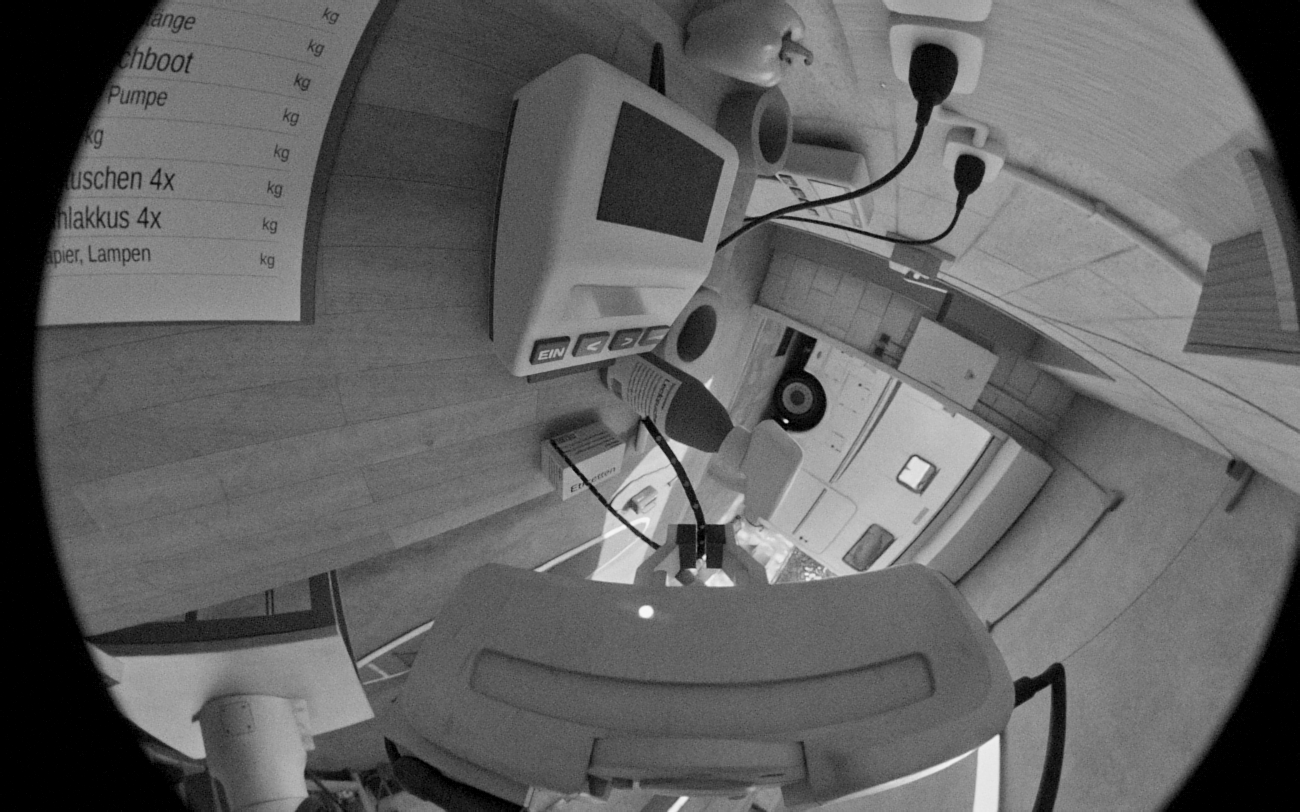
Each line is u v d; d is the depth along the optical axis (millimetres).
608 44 152
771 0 125
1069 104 74
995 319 1299
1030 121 121
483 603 85
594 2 122
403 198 125
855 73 222
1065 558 653
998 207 304
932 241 300
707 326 392
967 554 1375
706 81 229
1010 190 248
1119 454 561
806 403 4011
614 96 103
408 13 62
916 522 3005
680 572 4469
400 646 1086
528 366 184
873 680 56
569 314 168
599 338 203
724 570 132
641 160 132
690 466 3157
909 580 84
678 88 215
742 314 2405
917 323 1724
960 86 133
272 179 59
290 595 547
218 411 68
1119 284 195
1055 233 246
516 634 76
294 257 87
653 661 71
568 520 1928
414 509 218
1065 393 1083
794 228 1233
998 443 1403
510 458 290
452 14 78
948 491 2737
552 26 120
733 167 183
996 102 132
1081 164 118
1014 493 1181
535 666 67
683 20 171
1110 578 371
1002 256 440
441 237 156
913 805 393
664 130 131
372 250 125
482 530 1355
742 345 2687
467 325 200
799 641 73
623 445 349
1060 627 479
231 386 74
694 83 222
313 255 96
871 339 1952
